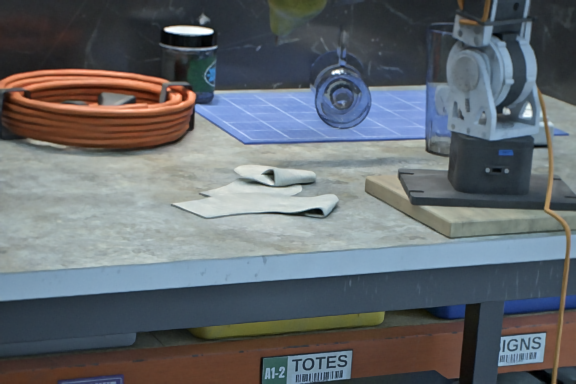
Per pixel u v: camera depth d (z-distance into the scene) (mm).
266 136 2117
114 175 1894
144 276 1584
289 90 2428
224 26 2365
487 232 1740
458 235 1727
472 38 1765
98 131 1986
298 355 2647
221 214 1754
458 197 1778
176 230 1694
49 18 2260
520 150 1786
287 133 2141
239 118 2210
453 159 1825
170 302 1616
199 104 2281
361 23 2450
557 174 2026
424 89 2497
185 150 2031
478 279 1752
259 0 2374
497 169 1798
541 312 2880
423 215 1769
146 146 2019
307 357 2654
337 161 2023
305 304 1677
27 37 2256
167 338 2642
